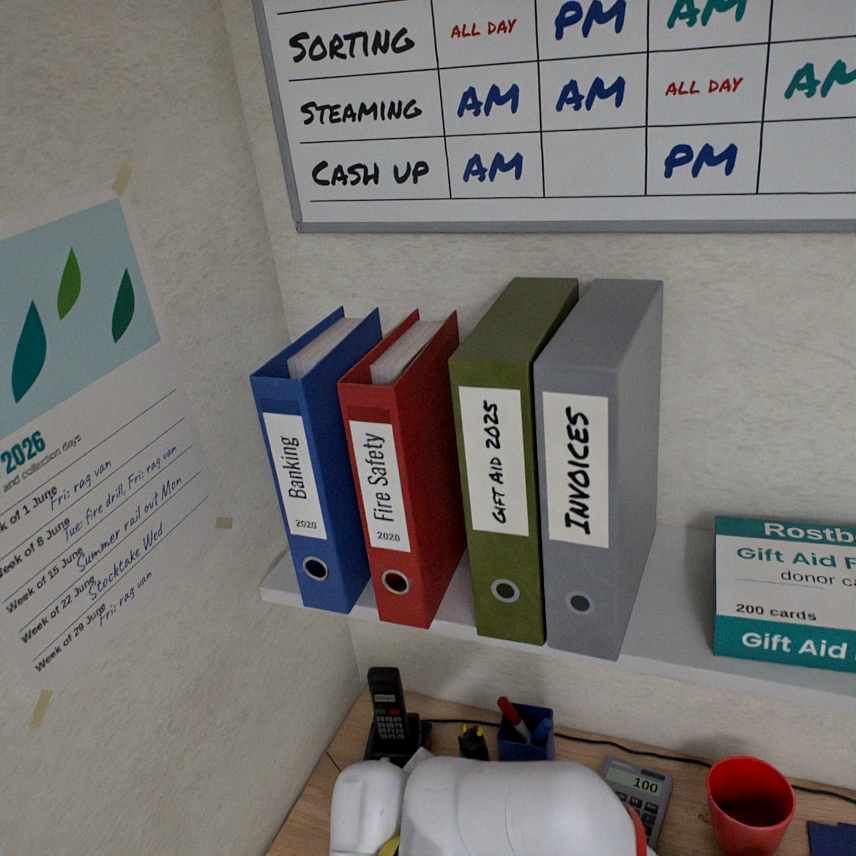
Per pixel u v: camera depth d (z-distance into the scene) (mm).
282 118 909
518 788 627
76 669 766
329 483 841
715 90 743
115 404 785
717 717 1125
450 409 904
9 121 651
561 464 715
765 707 1086
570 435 697
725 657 796
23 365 682
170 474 869
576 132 805
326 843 1102
